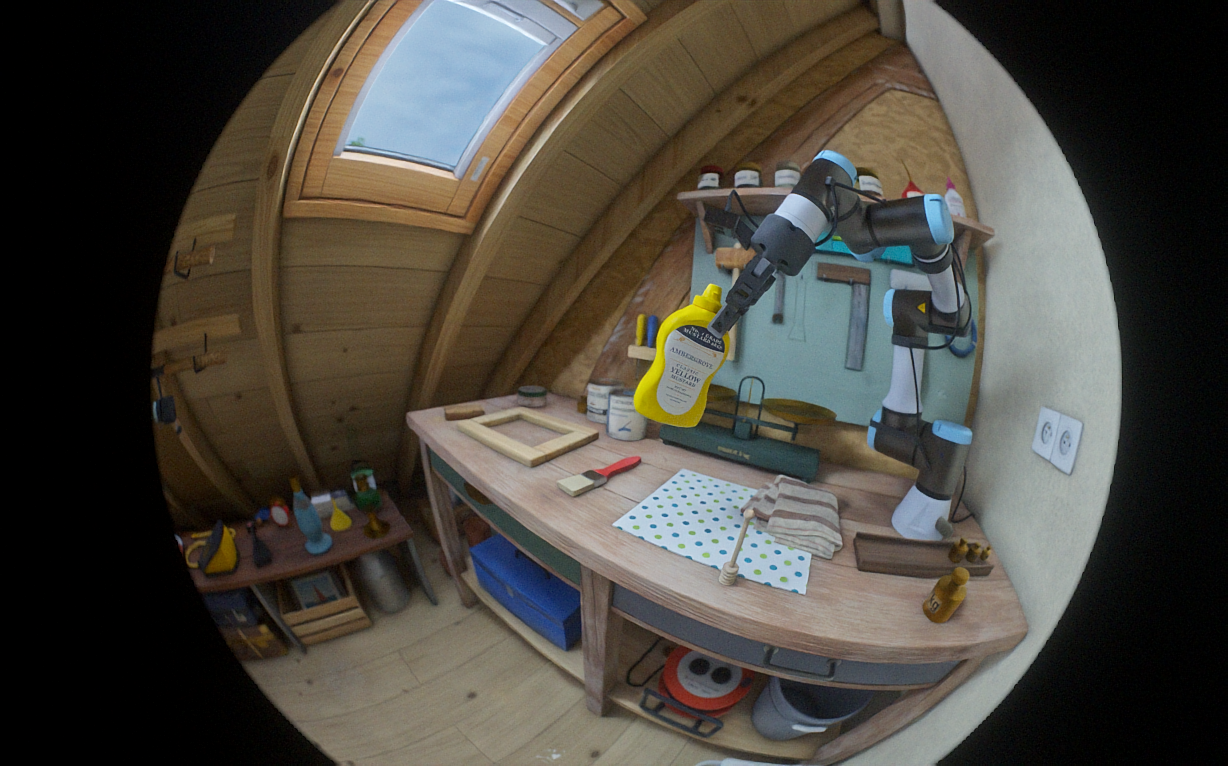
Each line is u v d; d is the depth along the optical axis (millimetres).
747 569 329
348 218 355
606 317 1047
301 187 215
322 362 575
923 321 345
